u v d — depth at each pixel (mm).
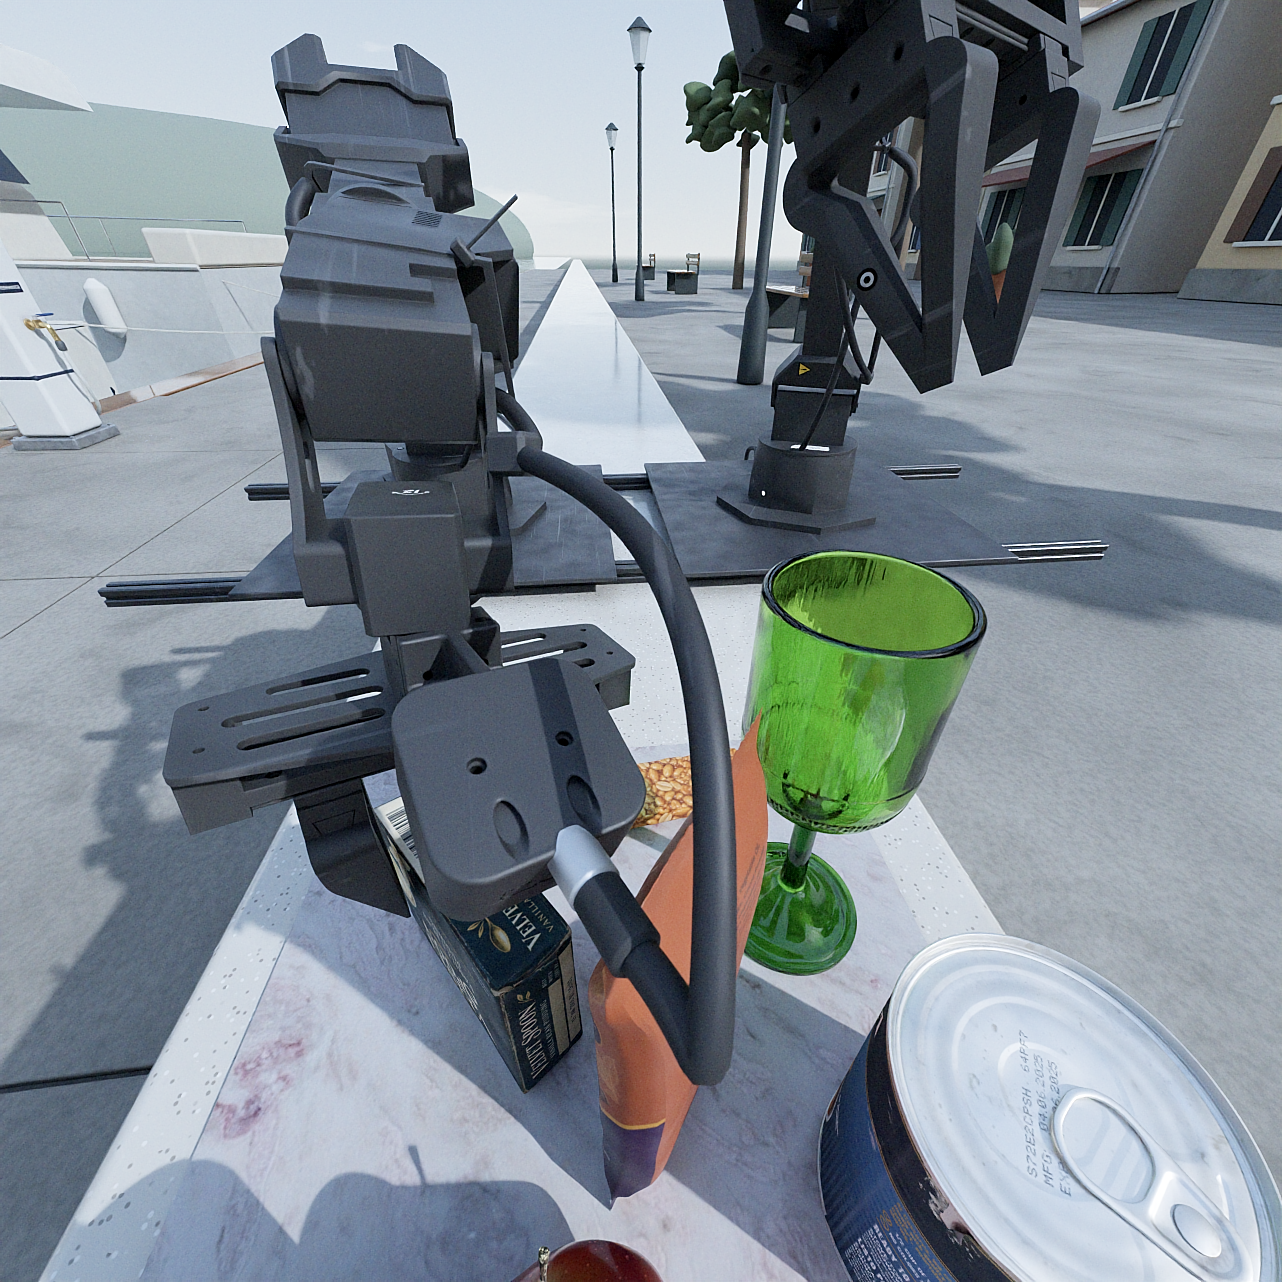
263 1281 198
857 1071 189
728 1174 220
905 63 138
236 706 180
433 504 155
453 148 319
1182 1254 128
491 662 169
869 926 300
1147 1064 158
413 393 152
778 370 661
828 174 172
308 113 322
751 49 141
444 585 155
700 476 837
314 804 179
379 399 150
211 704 180
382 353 142
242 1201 214
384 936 294
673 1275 199
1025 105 184
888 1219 163
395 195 205
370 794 371
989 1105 151
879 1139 162
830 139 157
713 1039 78
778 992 273
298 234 161
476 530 163
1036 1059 160
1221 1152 143
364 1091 241
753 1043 256
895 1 136
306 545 144
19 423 2694
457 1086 242
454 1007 267
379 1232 207
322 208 183
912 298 176
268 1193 215
